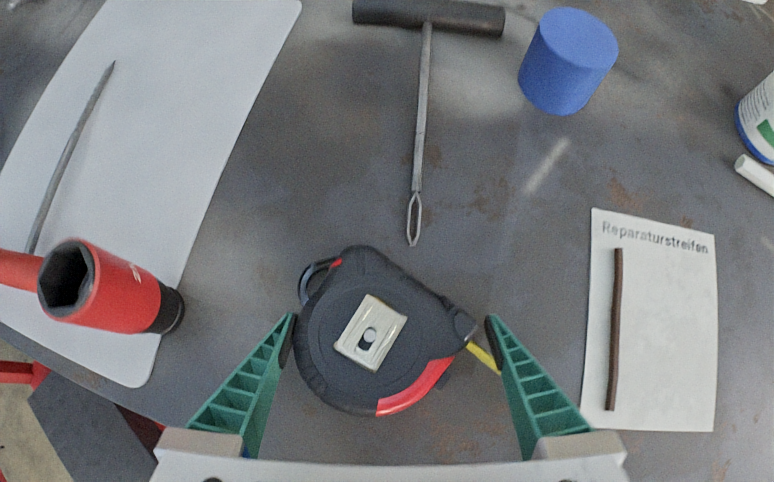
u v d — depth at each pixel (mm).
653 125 244
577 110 240
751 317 207
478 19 241
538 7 271
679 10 285
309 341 170
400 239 215
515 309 206
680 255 216
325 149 229
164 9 260
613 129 241
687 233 221
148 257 204
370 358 165
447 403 191
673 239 219
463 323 175
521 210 222
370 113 237
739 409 190
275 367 156
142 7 261
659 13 281
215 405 127
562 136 237
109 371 185
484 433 187
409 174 226
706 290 210
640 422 188
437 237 216
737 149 244
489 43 257
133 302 146
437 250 213
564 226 220
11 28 264
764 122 221
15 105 237
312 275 195
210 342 195
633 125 243
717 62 269
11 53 254
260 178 222
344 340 167
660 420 188
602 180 230
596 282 210
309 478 89
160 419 182
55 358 187
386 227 216
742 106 242
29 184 215
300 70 245
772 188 226
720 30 283
